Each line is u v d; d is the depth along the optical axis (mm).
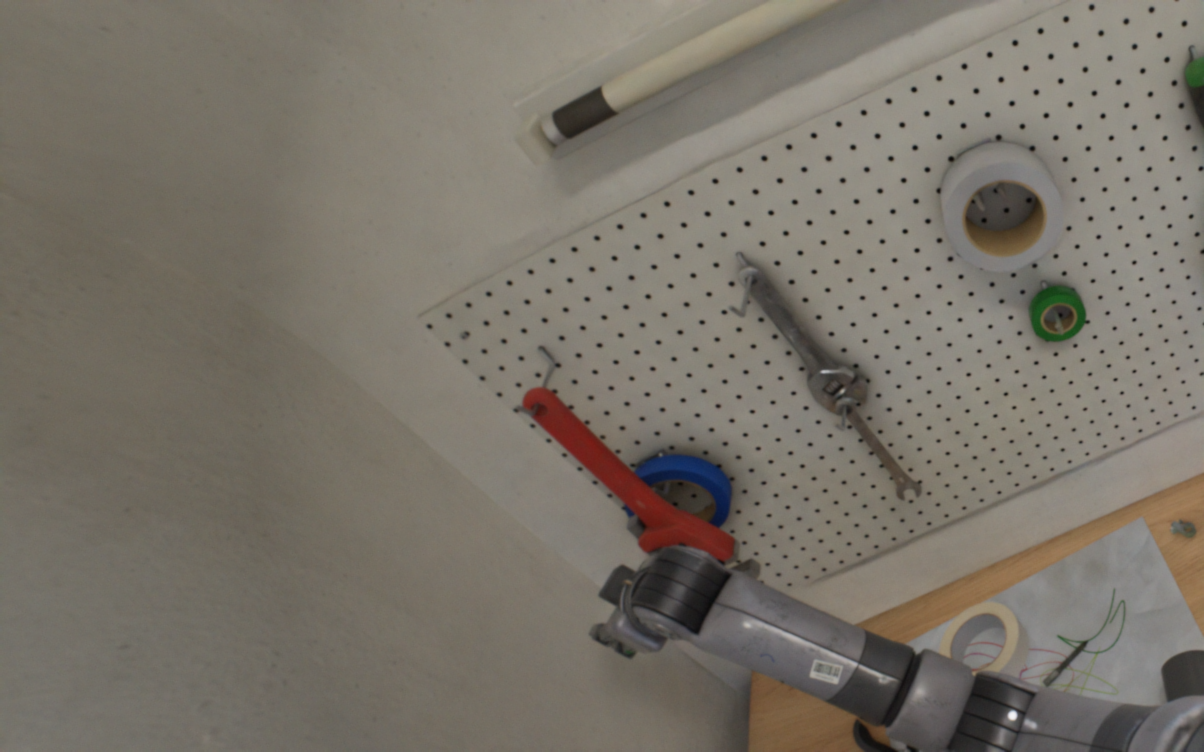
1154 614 1157
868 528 1168
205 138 729
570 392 938
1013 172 839
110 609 665
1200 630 1122
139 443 710
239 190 756
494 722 886
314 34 697
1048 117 874
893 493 1139
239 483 746
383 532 851
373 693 772
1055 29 823
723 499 1030
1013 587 1261
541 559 1066
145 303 756
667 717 1168
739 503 1089
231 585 713
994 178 838
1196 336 1095
